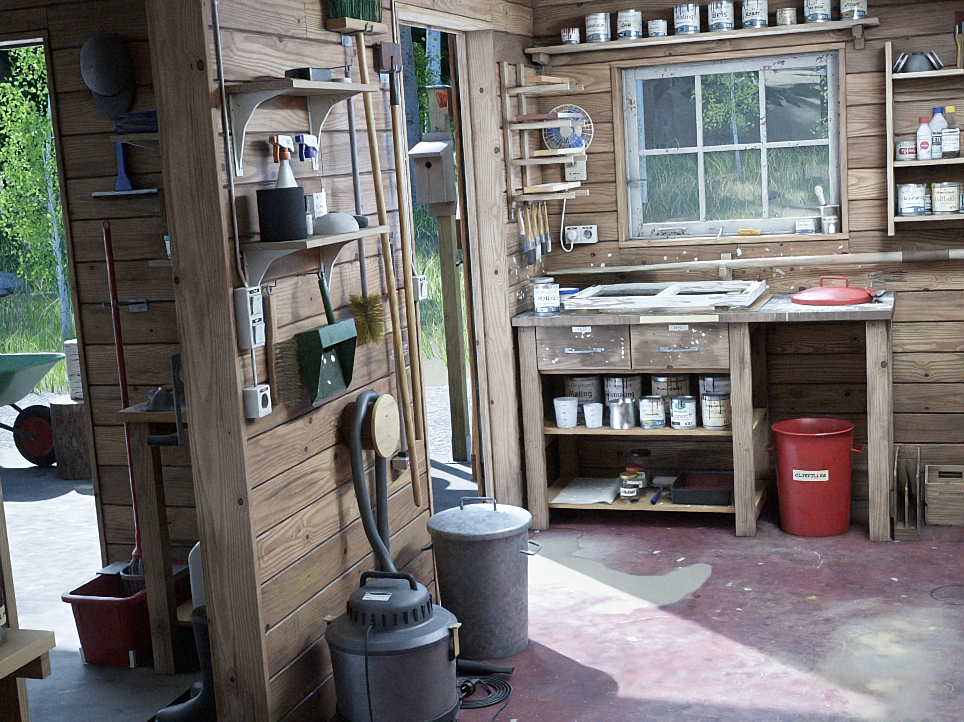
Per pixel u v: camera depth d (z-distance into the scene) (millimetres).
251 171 3346
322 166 3731
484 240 5286
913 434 5471
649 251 5690
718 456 5748
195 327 3265
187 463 4494
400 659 3405
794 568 4790
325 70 3435
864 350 5477
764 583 4653
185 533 4545
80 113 4395
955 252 5206
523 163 5286
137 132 4010
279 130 3489
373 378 4053
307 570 3624
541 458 5416
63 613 4815
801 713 3602
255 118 3367
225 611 3379
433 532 4103
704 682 3847
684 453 5794
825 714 3586
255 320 3274
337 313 3815
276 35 3500
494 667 3979
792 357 5574
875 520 5028
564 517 5632
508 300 5303
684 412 5261
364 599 3485
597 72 5632
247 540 3322
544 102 5726
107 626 4228
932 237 5317
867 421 5521
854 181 5374
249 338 3256
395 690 3421
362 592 3516
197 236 3220
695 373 5718
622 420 5346
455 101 5253
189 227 3223
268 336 3403
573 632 4305
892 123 5092
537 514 5463
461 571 4075
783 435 5124
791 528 5187
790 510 5172
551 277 5498
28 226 12130
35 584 5179
